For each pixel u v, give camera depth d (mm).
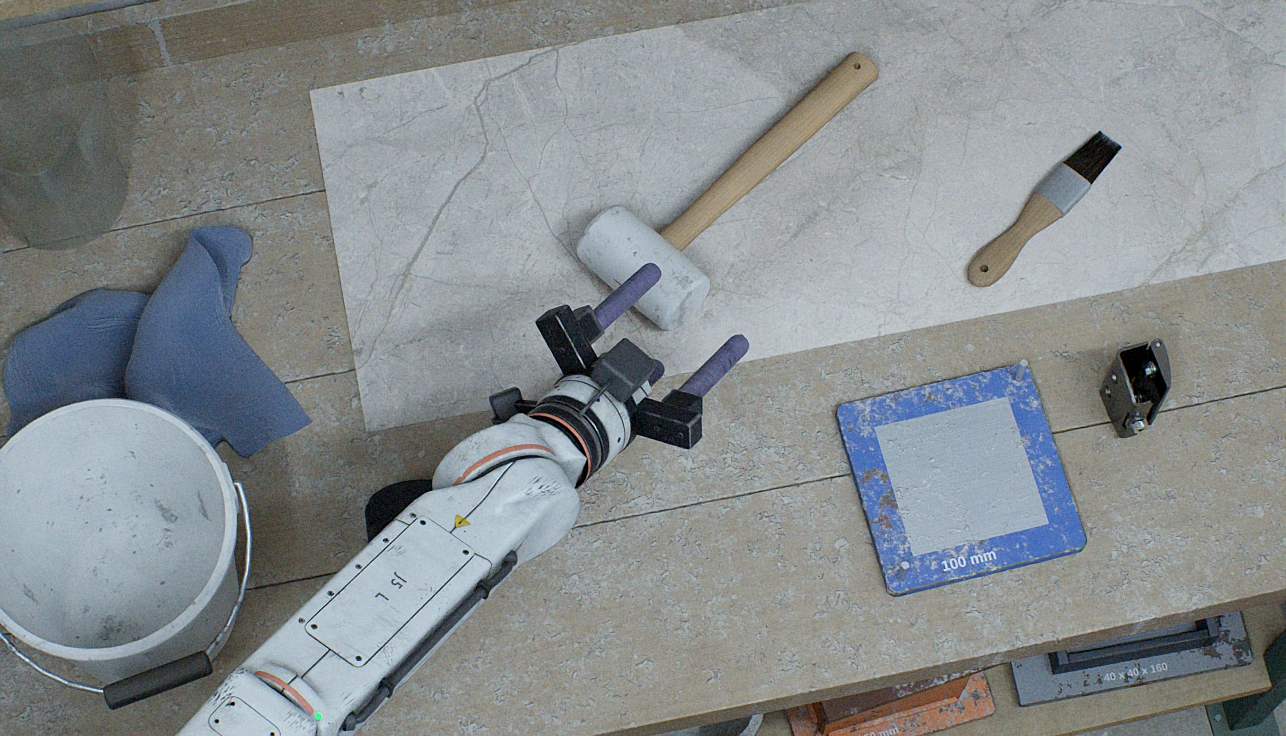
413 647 1441
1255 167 1987
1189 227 1963
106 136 1999
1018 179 1981
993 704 2449
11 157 1990
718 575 1837
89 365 1907
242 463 1875
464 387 1900
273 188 1977
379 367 1907
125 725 1785
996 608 1826
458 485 1533
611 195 1973
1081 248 1954
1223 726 2649
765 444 1883
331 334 1922
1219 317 1930
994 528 1841
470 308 1929
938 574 1825
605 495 1865
